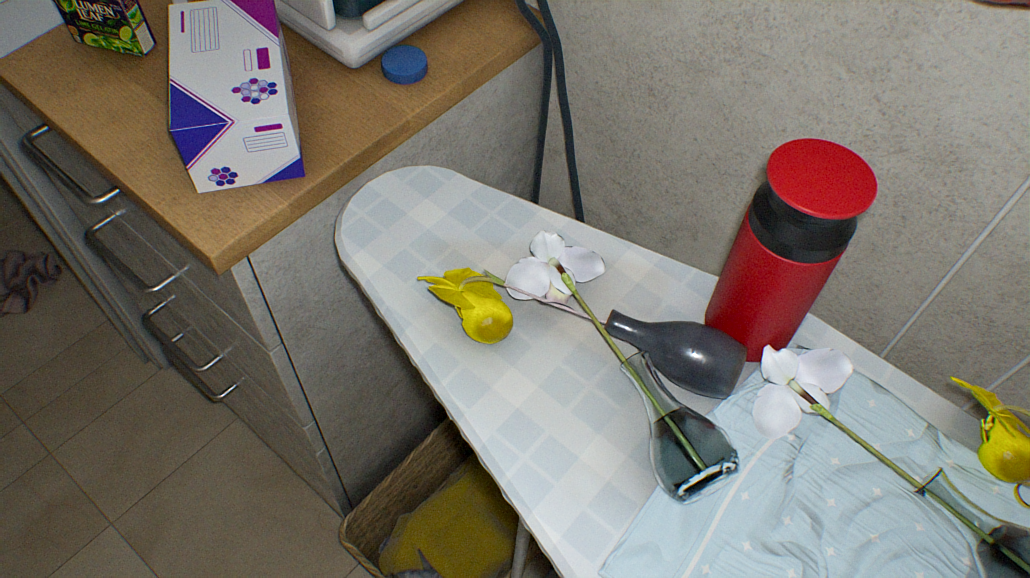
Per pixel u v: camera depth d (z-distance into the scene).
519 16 0.888
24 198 1.176
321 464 1.120
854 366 0.638
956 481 0.583
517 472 0.573
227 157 0.688
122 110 0.772
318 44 0.815
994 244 0.698
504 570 1.382
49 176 1.135
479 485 1.385
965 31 0.600
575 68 0.923
